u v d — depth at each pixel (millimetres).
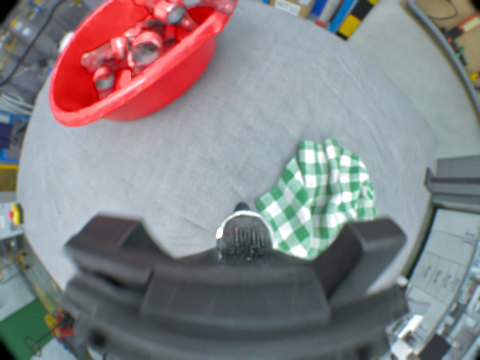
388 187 290
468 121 286
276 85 278
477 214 515
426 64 331
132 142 270
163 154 272
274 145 279
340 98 283
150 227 273
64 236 263
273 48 276
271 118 278
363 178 239
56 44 471
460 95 250
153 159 272
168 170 273
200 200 276
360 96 284
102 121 265
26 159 247
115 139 268
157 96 206
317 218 257
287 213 256
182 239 276
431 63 298
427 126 296
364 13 349
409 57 388
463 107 274
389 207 291
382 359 348
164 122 271
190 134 274
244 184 278
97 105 130
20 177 244
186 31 266
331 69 281
